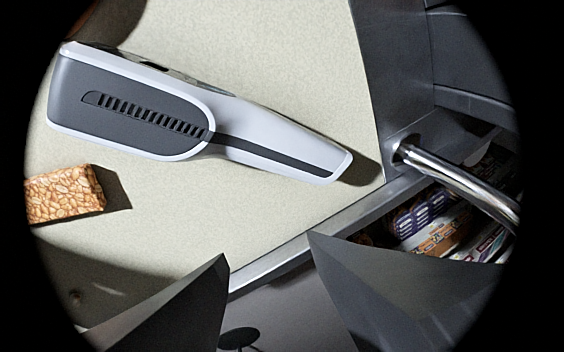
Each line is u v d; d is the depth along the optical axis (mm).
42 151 155
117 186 191
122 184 192
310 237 87
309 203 270
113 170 184
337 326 2611
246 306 1806
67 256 206
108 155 176
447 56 205
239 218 249
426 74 232
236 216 247
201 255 259
